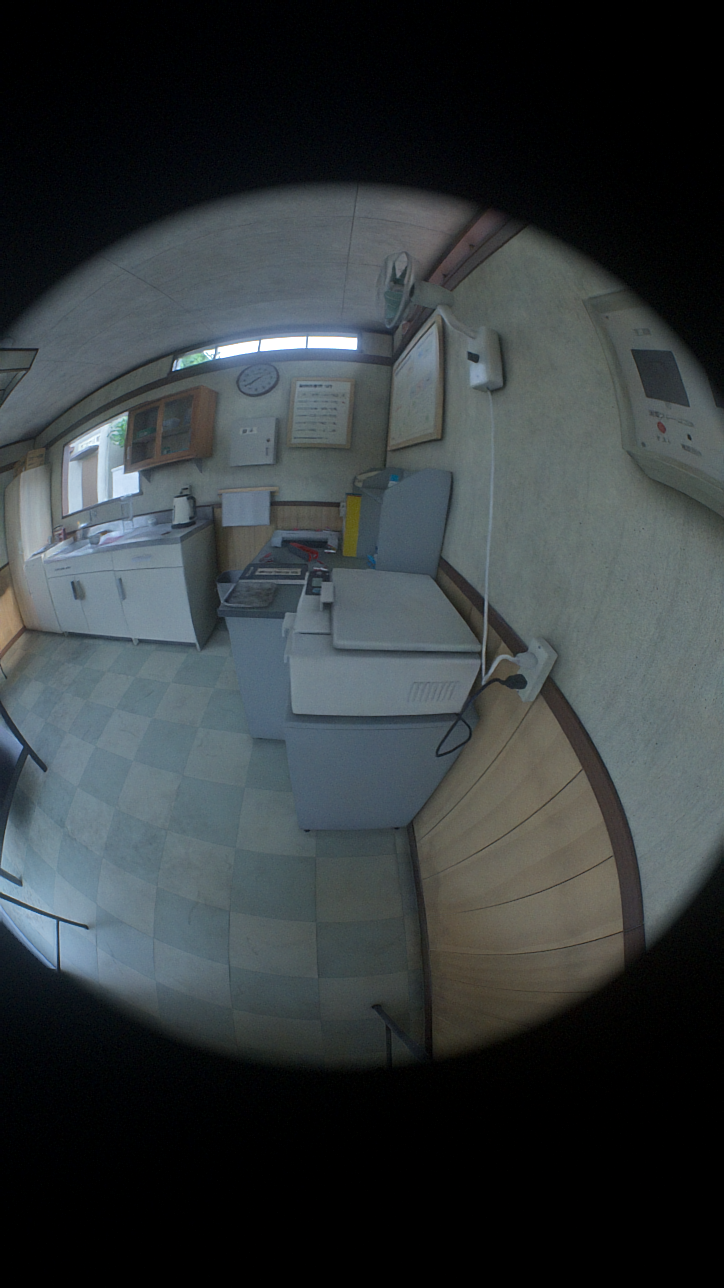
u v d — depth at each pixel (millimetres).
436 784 711
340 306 777
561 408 231
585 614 290
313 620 571
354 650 498
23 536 1162
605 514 223
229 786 1028
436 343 544
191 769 1060
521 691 398
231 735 1274
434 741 588
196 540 1624
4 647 1230
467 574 691
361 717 561
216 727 1301
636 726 164
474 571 652
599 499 228
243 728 1323
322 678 498
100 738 1040
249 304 642
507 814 386
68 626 1646
